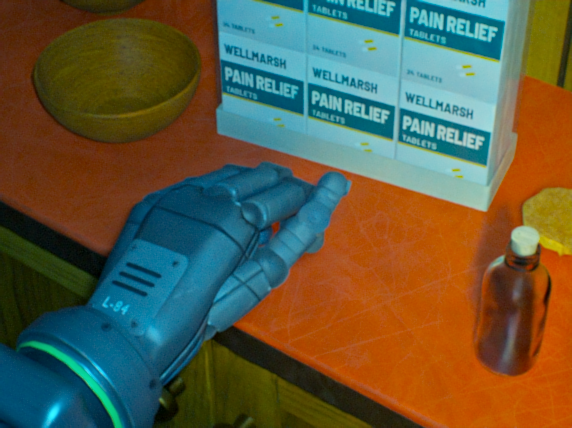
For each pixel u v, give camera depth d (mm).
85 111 917
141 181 875
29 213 858
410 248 822
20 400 468
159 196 560
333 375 749
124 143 906
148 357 503
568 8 909
